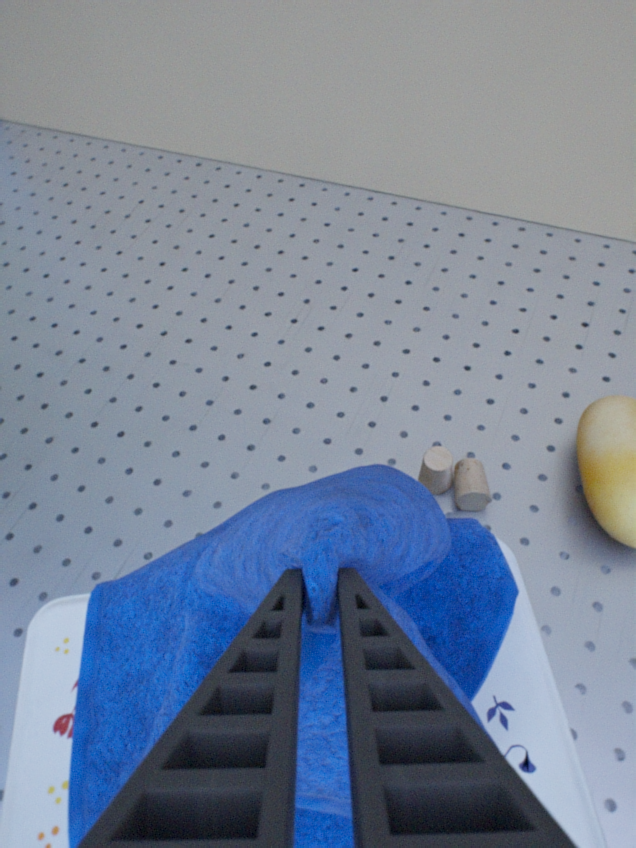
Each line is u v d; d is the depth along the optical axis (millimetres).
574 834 235
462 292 533
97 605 296
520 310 521
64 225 632
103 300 563
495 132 525
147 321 543
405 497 204
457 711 92
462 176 571
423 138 557
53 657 290
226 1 531
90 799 251
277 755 83
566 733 257
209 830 78
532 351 490
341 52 525
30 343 538
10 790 260
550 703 263
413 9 475
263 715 91
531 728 258
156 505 436
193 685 227
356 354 502
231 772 79
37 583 409
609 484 368
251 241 594
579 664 355
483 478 407
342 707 183
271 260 576
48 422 487
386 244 576
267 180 649
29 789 259
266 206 624
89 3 587
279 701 95
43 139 733
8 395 506
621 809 313
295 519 166
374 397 476
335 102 565
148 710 268
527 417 455
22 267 599
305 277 559
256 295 551
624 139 487
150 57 607
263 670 112
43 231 629
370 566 169
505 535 404
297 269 566
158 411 484
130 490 445
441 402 468
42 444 475
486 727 259
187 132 663
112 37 607
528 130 512
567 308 513
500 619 269
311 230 596
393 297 536
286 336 519
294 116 594
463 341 501
